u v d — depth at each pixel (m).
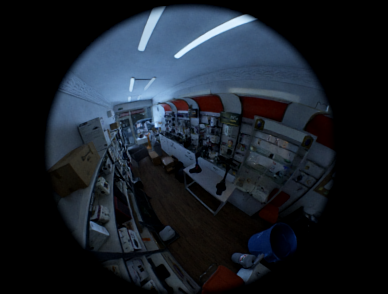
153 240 0.748
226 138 1.849
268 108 0.857
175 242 1.041
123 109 3.771
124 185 1.211
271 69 0.534
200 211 1.719
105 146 0.960
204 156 2.109
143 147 3.348
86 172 0.354
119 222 0.586
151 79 1.427
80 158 0.319
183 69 1.157
